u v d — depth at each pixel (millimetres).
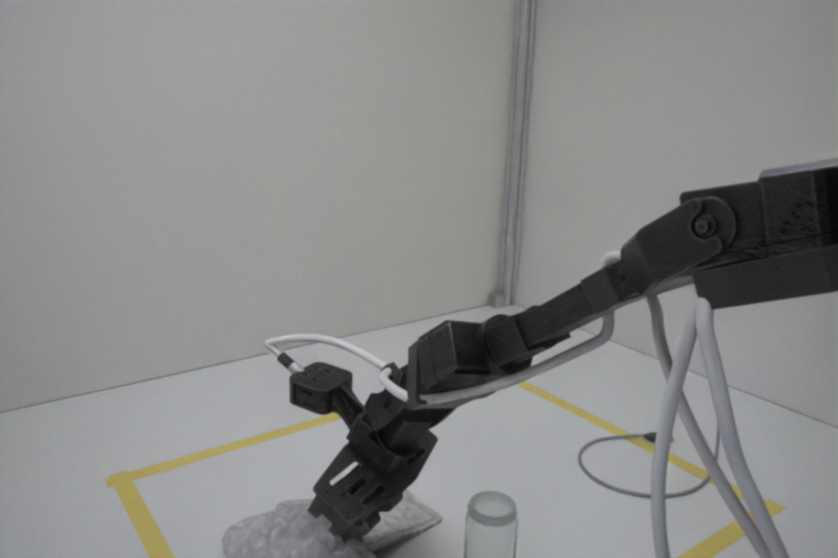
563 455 898
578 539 732
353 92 1180
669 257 320
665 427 336
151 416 969
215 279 1112
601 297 389
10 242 924
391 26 1194
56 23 896
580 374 1153
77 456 863
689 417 386
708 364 307
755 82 1019
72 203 958
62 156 937
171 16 977
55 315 980
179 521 742
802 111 971
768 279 286
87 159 956
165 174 1025
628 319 1270
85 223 975
